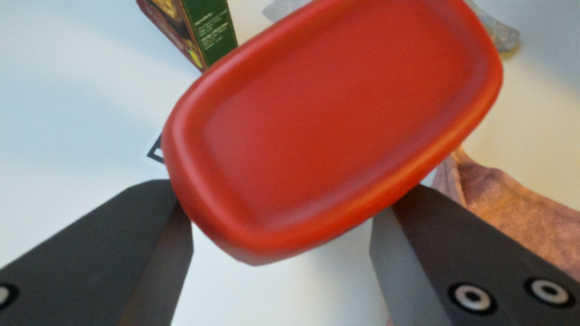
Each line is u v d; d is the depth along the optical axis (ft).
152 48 1.313
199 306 0.997
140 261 0.253
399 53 0.285
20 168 1.175
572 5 1.276
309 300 0.986
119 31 1.349
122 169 1.153
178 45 1.254
